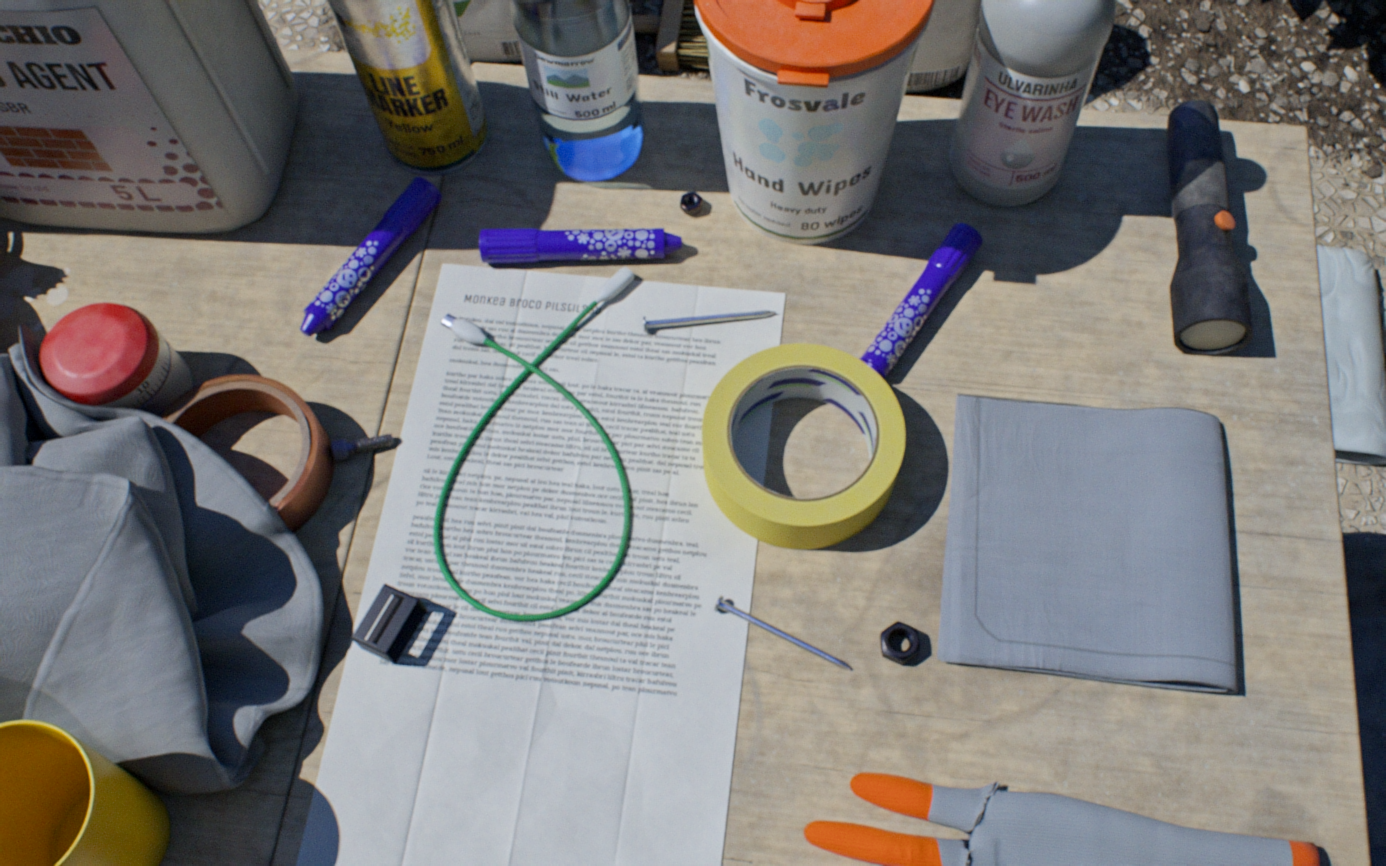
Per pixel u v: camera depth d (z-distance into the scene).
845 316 0.758
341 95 0.834
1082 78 0.688
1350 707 0.657
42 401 0.677
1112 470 0.704
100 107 0.677
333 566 0.700
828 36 0.623
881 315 0.758
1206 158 0.761
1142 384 0.736
